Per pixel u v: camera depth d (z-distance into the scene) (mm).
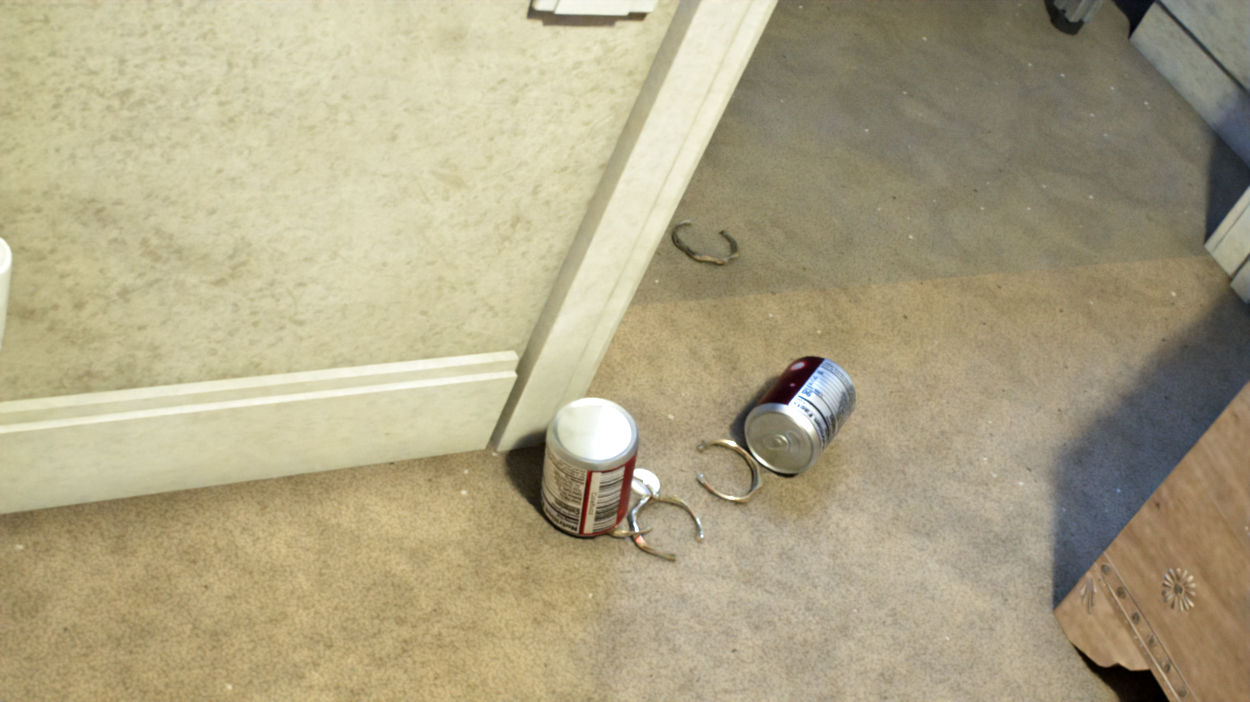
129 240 1040
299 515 1238
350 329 1192
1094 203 1937
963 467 1534
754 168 1750
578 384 1332
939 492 1499
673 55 1105
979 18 2157
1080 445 1616
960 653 1372
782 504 1420
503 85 1080
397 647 1188
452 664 1194
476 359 1273
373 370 1228
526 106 1103
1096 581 1397
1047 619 1434
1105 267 1851
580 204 1200
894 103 1938
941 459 1531
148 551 1172
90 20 910
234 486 1236
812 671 1304
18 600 1111
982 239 1805
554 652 1232
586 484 1261
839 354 1586
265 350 1169
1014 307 1738
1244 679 1265
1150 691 1417
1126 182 1996
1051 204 1903
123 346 1106
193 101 981
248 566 1192
